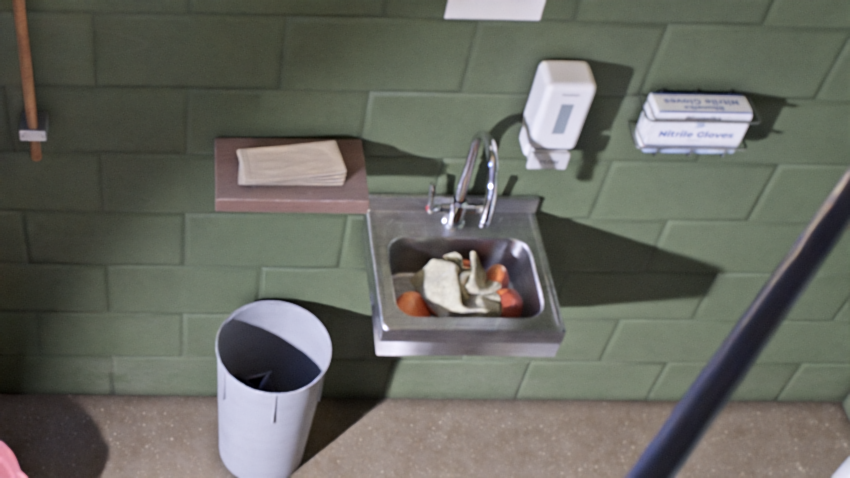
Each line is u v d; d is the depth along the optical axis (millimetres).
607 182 2753
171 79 2516
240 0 2356
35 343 3256
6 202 2815
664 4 2355
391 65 2483
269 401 2904
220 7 2369
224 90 2543
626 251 2943
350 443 3357
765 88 2524
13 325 3192
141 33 2421
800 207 2813
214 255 2962
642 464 266
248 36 2425
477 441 3367
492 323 2583
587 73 2427
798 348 3260
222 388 3017
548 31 2410
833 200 321
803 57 2456
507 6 2359
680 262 2974
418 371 3349
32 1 2361
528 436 3380
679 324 3176
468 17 2381
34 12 2386
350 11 2375
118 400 3444
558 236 2900
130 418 3403
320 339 3037
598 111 2579
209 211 2837
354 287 3057
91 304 3117
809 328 3189
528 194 2784
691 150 2542
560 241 2915
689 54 2453
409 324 2577
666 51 2447
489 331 2570
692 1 2348
